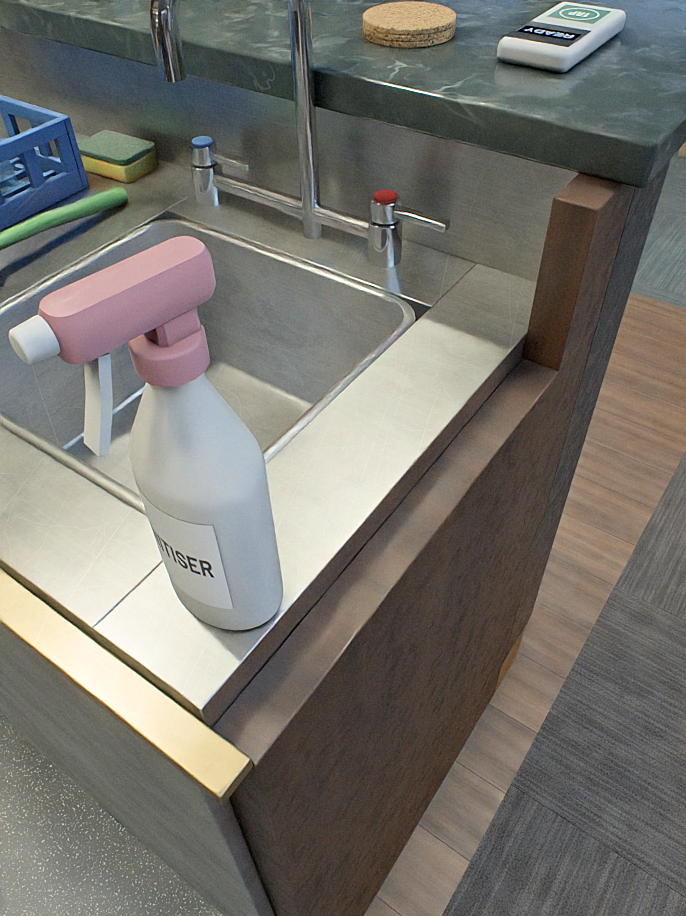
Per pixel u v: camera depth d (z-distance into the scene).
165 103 0.923
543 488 0.903
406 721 0.784
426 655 0.731
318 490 0.565
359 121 0.769
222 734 0.462
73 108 1.037
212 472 0.380
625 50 0.729
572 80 0.674
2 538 0.539
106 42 0.865
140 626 0.484
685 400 1.955
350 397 0.641
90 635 0.501
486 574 0.821
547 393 0.701
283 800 0.525
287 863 0.609
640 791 1.256
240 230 0.854
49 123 0.863
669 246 2.509
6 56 1.055
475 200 0.744
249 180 0.918
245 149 0.890
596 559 1.599
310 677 0.488
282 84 0.752
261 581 0.449
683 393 1.975
